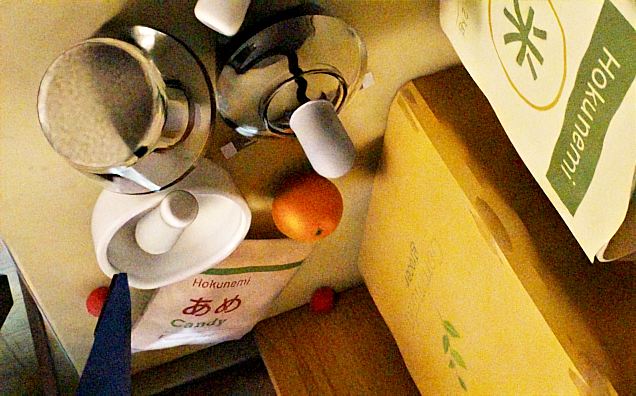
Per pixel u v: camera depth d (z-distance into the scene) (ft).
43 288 1.858
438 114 1.734
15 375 7.625
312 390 2.317
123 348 0.799
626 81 1.087
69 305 1.958
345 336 2.421
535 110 1.371
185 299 1.954
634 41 1.035
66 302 1.942
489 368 1.724
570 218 1.388
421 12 1.638
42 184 1.583
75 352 2.146
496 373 1.698
